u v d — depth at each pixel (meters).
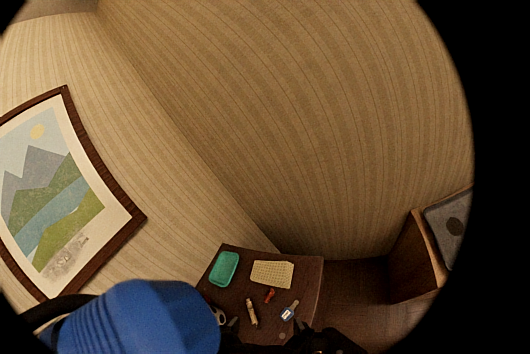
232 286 0.263
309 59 0.174
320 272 0.163
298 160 0.328
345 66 0.138
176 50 0.301
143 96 0.440
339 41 0.114
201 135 0.475
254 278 0.235
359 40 0.085
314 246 0.509
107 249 0.201
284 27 0.155
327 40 0.127
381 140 0.156
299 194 0.390
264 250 0.635
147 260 0.273
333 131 0.230
